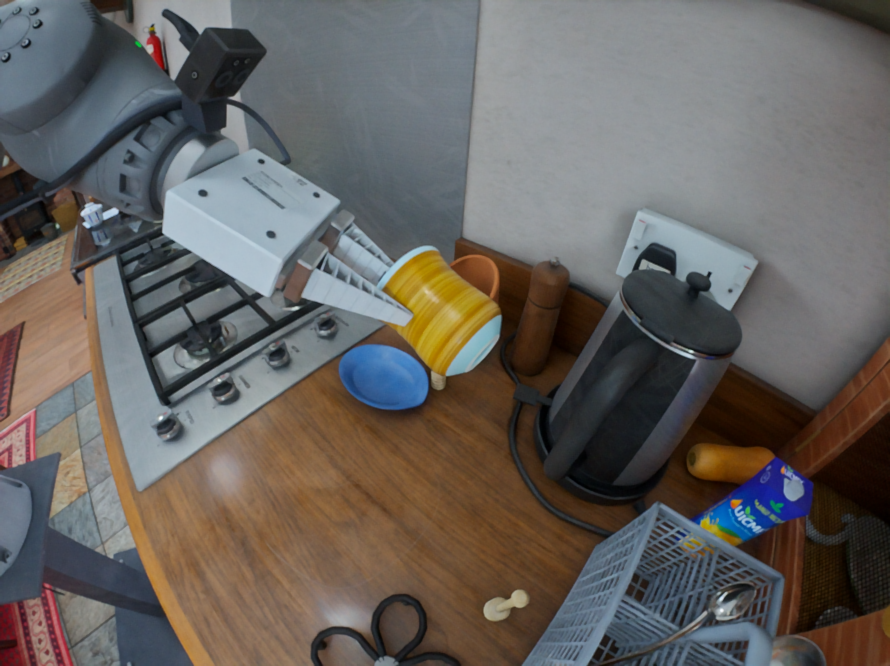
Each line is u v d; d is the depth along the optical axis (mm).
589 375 300
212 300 607
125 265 659
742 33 190
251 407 400
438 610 249
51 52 81
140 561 816
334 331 514
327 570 268
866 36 110
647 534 195
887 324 200
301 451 365
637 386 252
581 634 170
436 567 280
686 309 236
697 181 299
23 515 321
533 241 484
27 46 70
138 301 595
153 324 540
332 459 362
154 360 470
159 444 337
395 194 614
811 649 89
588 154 367
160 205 182
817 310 259
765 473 196
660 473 335
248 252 176
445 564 283
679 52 240
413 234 638
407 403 414
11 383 1254
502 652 220
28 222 2976
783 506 174
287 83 646
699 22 210
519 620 242
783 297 284
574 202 412
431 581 269
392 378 453
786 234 256
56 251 2737
